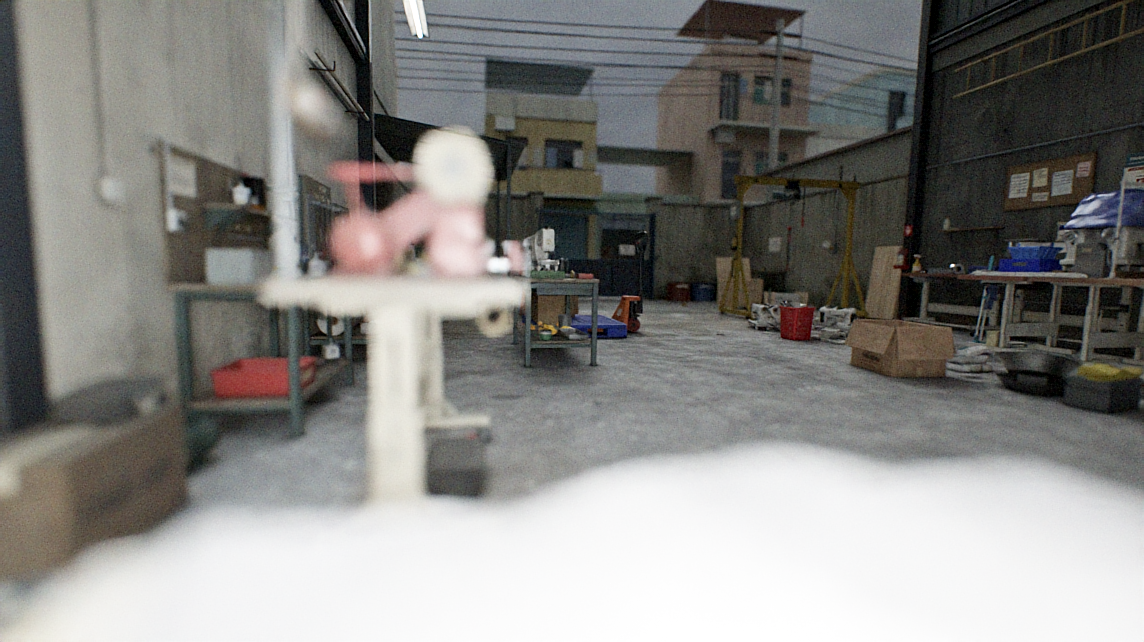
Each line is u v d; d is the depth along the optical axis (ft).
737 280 27.042
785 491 1.734
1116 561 1.577
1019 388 11.092
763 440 7.682
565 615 1.178
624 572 1.227
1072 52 18.649
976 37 22.086
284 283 3.471
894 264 26.283
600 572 1.254
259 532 1.596
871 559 1.381
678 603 1.082
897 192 26.339
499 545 1.690
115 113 6.287
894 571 1.326
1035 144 19.879
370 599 1.366
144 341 6.837
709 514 1.745
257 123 10.437
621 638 1.064
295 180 12.672
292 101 3.479
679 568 1.190
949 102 23.461
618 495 1.737
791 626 0.978
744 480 1.899
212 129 8.631
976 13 21.838
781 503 1.694
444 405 7.232
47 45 5.283
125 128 6.468
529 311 12.753
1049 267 14.211
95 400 4.463
